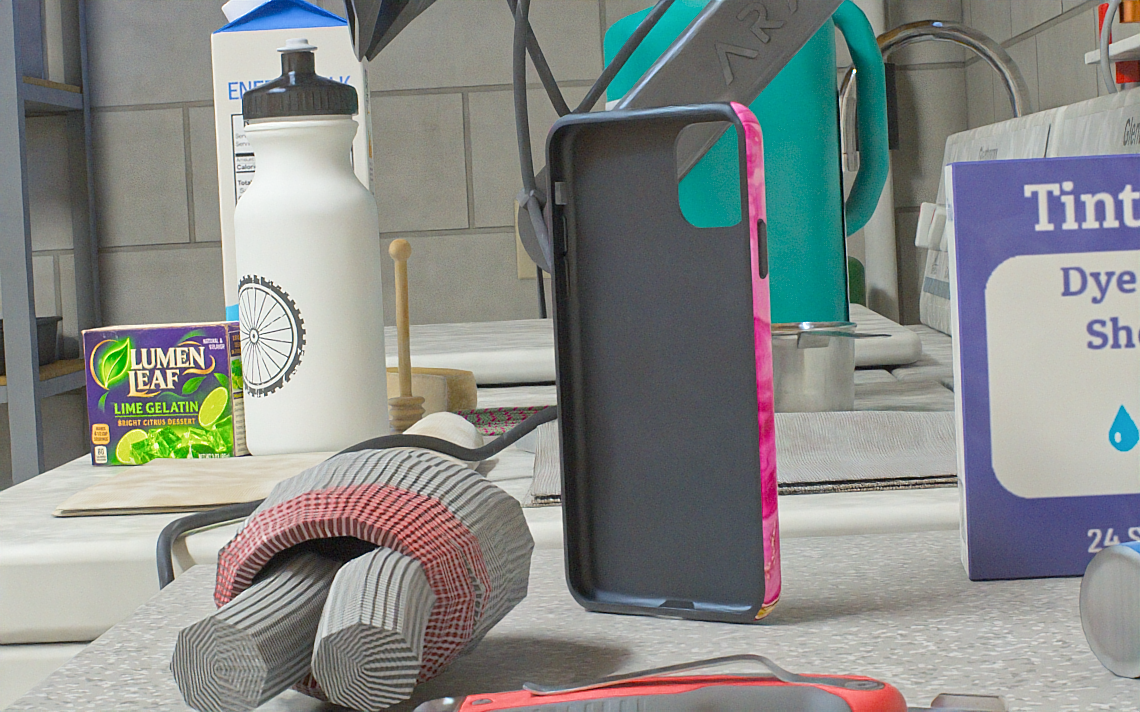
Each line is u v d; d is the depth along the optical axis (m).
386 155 3.683
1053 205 0.815
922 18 3.649
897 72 3.654
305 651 0.637
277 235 1.275
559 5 3.665
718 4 1.253
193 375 1.314
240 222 1.290
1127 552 0.643
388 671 0.613
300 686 0.659
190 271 3.701
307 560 0.668
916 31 2.677
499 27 3.669
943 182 2.326
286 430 1.280
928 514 0.995
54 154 3.699
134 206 3.699
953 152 2.282
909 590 0.813
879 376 1.721
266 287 1.279
